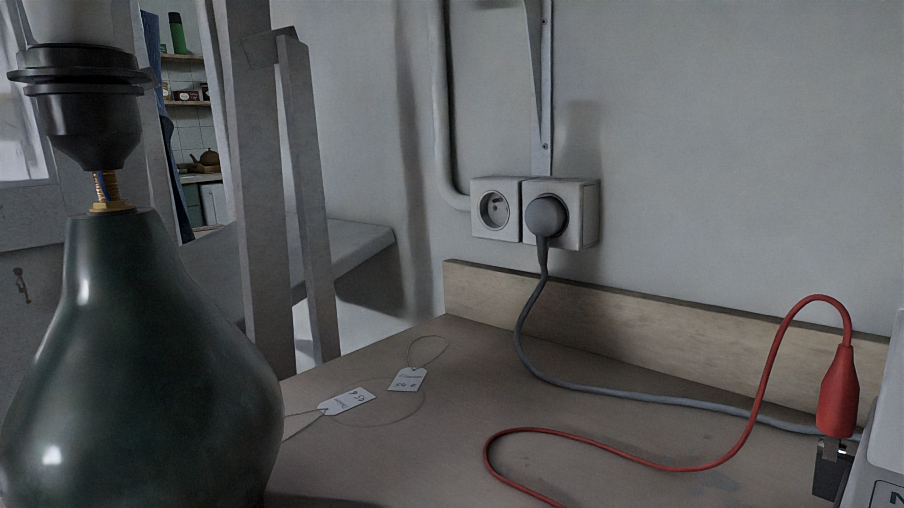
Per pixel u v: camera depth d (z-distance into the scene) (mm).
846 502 217
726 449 386
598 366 523
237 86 537
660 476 361
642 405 449
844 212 400
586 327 549
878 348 387
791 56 401
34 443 248
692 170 466
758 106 422
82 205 1599
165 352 267
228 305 640
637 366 519
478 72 599
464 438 414
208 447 265
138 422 252
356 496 355
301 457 400
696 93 450
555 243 529
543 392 478
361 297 847
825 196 405
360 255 713
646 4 463
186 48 3494
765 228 437
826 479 288
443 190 642
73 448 244
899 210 378
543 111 547
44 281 1573
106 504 245
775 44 406
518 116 575
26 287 1546
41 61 240
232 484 278
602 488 352
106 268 263
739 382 457
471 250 663
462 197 629
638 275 520
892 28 361
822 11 384
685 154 467
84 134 254
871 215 389
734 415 429
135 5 1668
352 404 472
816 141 402
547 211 505
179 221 2029
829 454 282
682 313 478
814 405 422
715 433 406
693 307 472
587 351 555
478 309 649
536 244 525
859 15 371
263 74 556
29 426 251
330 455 401
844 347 271
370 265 813
